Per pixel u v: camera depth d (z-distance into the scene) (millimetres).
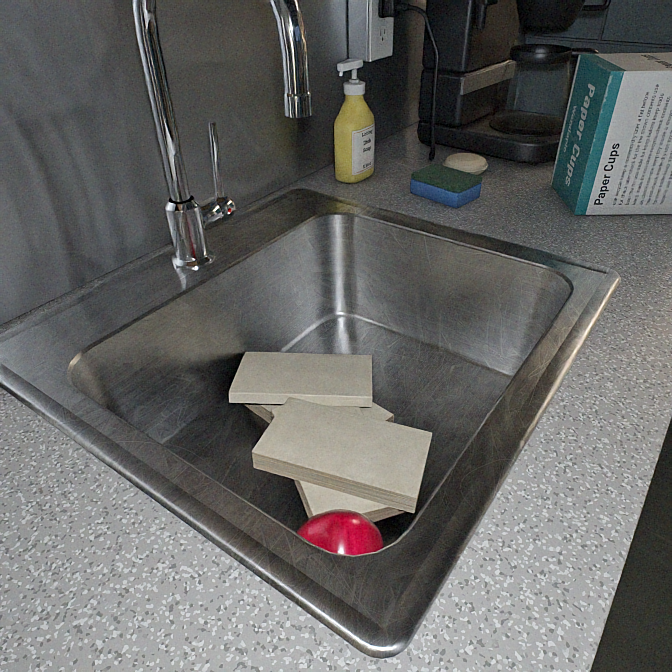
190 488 408
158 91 565
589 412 467
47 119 555
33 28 516
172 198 638
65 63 550
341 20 868
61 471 427
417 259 770
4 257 566
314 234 805
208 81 700
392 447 589
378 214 796
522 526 379
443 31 926
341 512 478
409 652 315
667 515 1427
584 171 748
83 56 562
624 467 419
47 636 326
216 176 676
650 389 489
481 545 368
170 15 626
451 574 352
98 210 635
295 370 706
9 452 444
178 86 666
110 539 378
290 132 860
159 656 316
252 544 369
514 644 317
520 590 343
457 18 901
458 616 331
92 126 595
